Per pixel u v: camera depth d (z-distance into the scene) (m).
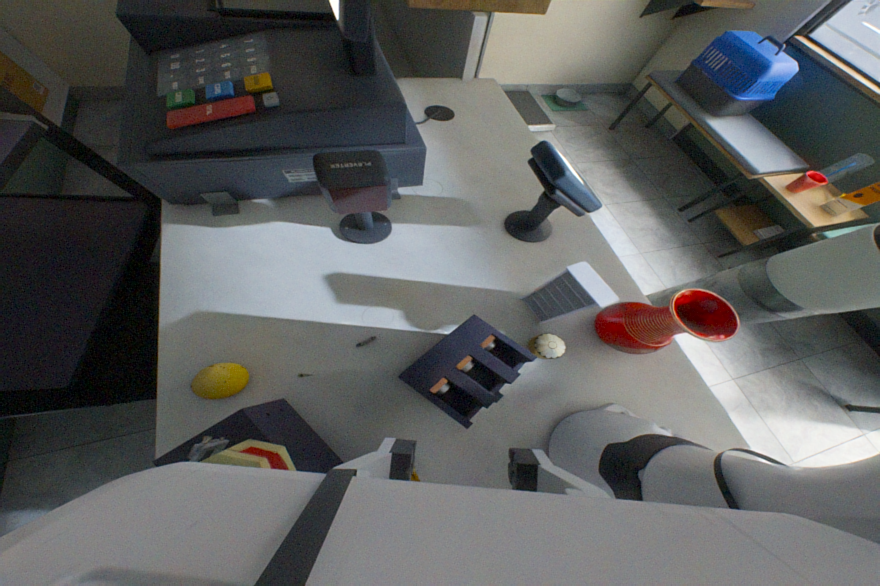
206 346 0.385
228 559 0.055
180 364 0.372
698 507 0.080
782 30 1.606
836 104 1.529
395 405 0.383
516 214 0.551
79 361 0.560
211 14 0.418
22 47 1.411
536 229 0.541
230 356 0.383
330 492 0.074
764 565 0.060
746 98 1.558
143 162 0.376
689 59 2.036
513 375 0.259
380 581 0.052
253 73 0.395
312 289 0.439
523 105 2.149
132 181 0.670
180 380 0.364
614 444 0.307
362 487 0.080
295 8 0.454
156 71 0.414
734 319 0.338
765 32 1.667
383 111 0.388
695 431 0.419
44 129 0.473
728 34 1.540
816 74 1.563
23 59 1.455
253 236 0.465
